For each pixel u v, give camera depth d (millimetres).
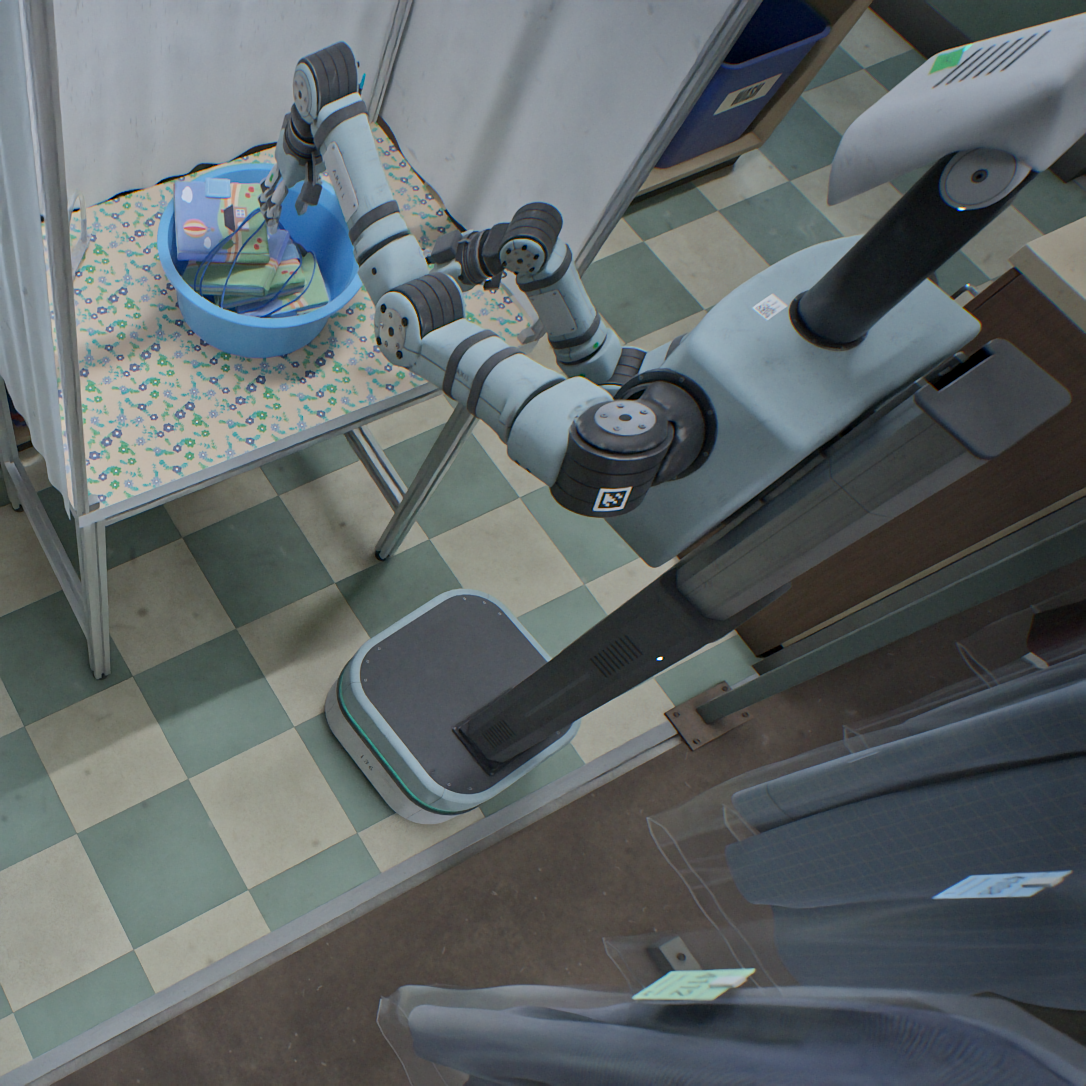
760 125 2448
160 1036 1739
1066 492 1368
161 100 1339
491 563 2110
